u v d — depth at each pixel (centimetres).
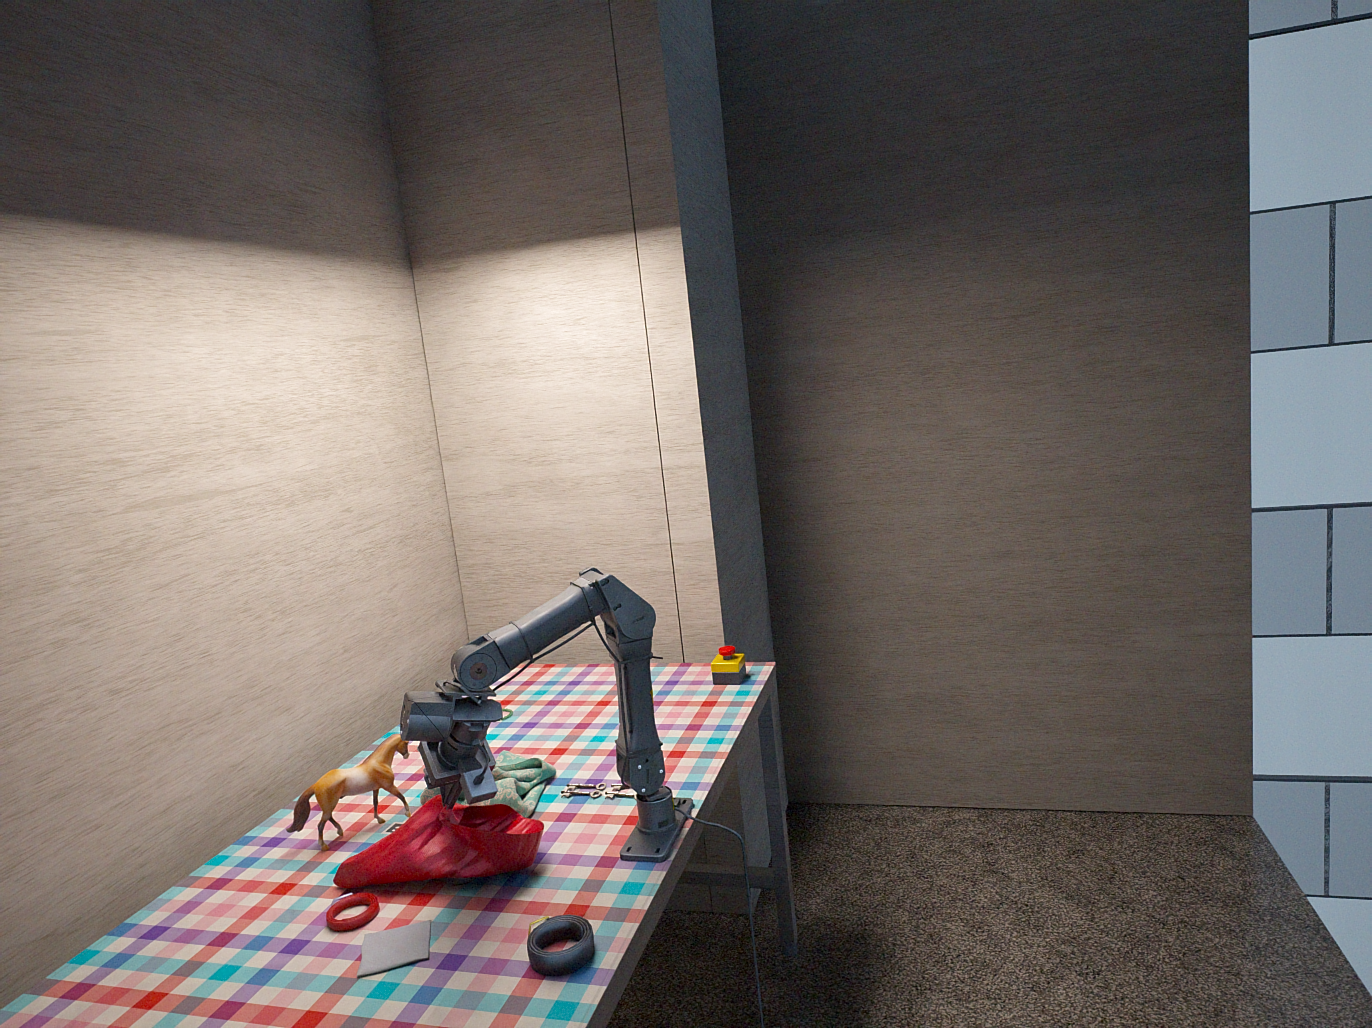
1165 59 243.7
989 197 261.3
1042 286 262.0
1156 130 247.4
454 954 123.9
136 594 155.2
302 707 192.8
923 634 290.2
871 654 295.9
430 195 237.6
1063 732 284.4
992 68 254.9
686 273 225.0
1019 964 222.5
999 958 225.4
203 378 172.2
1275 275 839.7
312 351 202.7
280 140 196.7
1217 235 248.3
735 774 246.1
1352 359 844.0
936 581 285.9
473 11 225.5
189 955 130.3
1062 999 209.5
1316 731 912.2
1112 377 261.7
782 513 294.8
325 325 207.6
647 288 227.2
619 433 236.4
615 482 239.2
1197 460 260.0
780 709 307.8
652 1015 218.8
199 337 171.8
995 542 279.0
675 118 223.8
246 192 186.0
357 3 226.9
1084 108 250.8
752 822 258.8
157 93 165.8
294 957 127.1
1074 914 238.9
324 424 205.2
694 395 229.2
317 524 200.9
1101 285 258.0
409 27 230.6
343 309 214.3
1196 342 254.5
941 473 279.3
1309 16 796.4
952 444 276.8
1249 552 261.0
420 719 127.8
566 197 228.2
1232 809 275.6
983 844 275.8
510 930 127.9
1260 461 879.8
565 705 212.0
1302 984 206.1
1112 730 280.4
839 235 274.0
